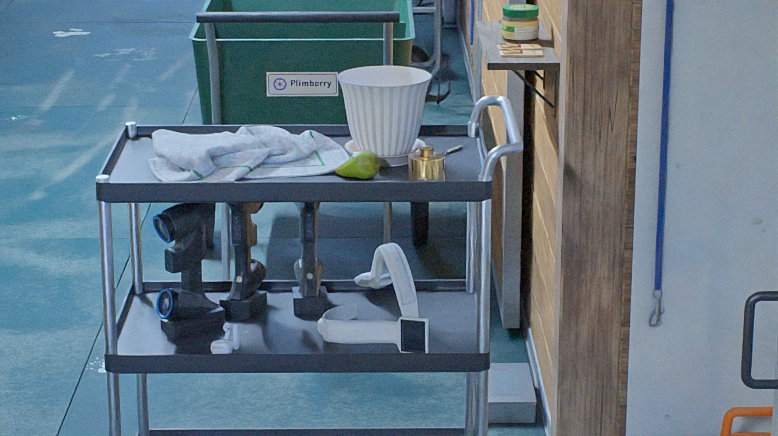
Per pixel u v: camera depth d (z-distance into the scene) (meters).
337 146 3.835
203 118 5.275
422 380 4.891
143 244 6.007
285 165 3.714
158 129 3.953
